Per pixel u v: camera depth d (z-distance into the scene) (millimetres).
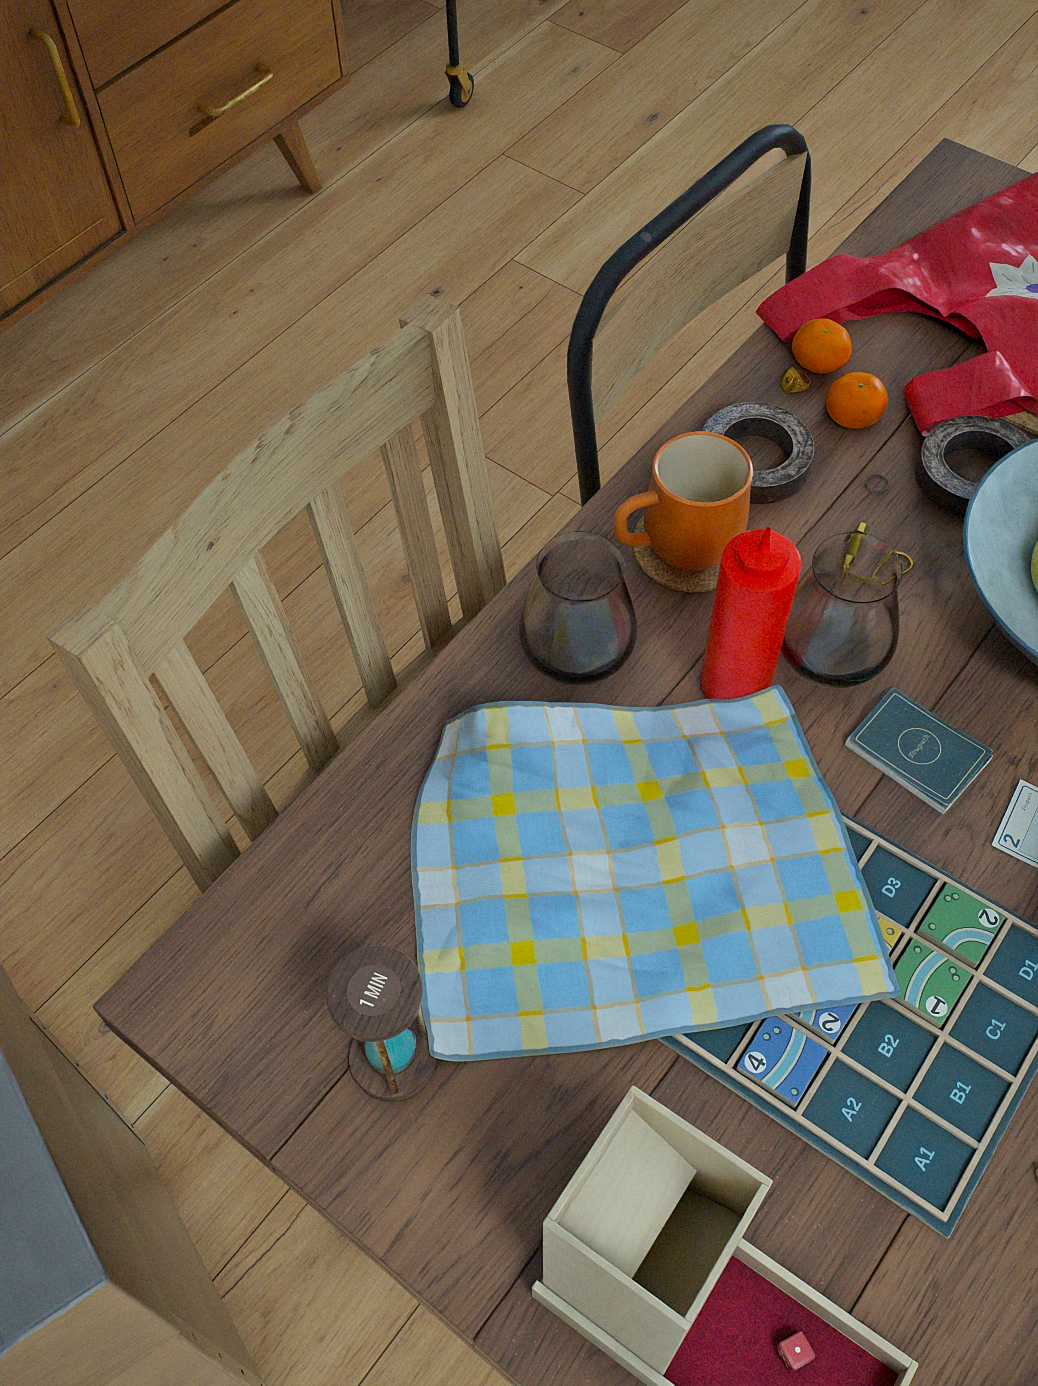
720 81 2744
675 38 2824
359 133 2675
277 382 2315
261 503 1014
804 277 1311
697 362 2323
